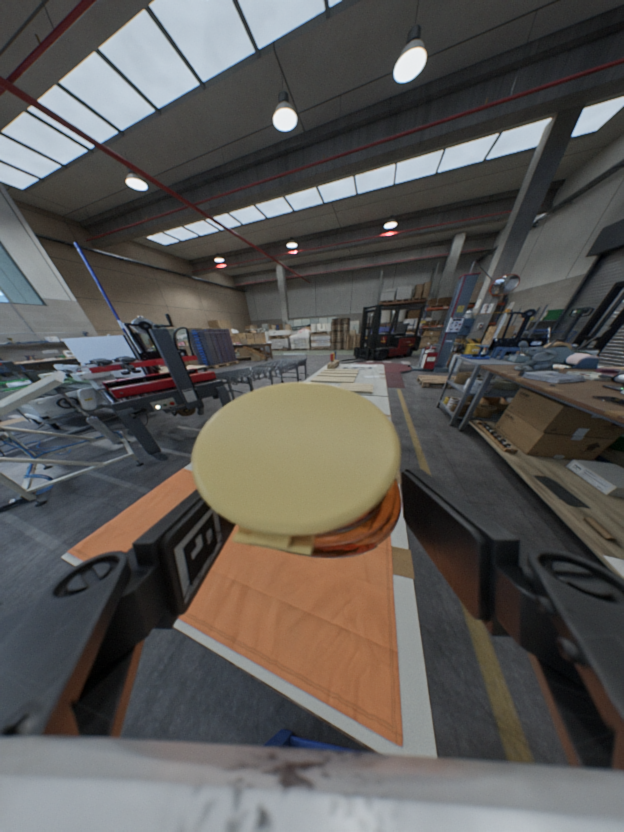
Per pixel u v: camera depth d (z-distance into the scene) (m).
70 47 2.697
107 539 0.381
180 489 0.497
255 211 6.656
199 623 0.264
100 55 2.792
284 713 0.577
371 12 2.521
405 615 0.263
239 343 7.871
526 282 6.657
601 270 4.364
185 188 5.185
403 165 5.045
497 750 0.513
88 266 1.655
